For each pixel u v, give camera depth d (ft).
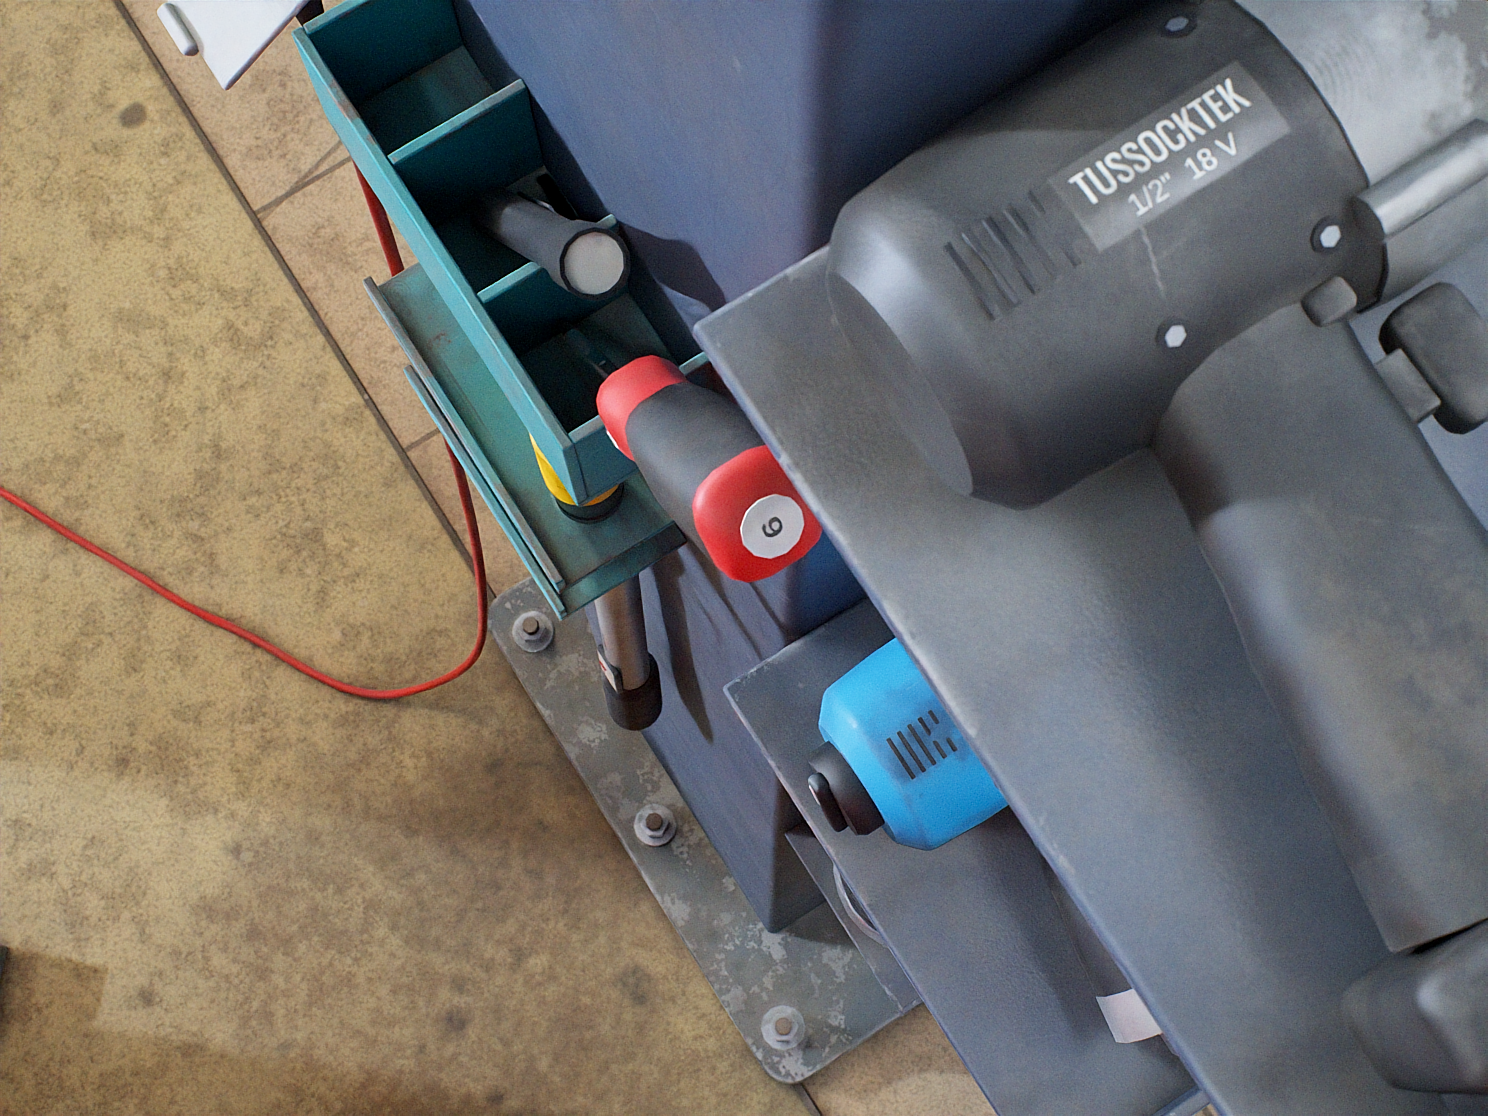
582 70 1.860
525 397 2.083
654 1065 6.723
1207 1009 1.359
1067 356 1.256
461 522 7.160
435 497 7.182
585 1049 6.737
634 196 1.967
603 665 4.200
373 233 7.418
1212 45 1.283
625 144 1.872
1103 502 1.441
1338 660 1.251
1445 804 1.222
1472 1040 1.149
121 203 7.459
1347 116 1.261
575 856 6.886
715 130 1.552
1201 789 1.393
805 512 1.757
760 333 1.473
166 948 6.826
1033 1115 2.550
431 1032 6.754
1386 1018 1.234
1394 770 1.233
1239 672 1.412
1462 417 1.317
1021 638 1.419
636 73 1.679
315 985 6.793
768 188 1.508
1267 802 1.391
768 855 4.954
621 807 6.858
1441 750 1.228
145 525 7.171
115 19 7.633
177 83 7.565
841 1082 6.701
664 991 6.778
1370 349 1.466
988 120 1.313
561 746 6.927
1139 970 1.365
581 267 1.869
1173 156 1.258
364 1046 6.745
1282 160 1.261
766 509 1.739
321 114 7.531
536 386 2.261
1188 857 1.382
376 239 7.413
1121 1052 2.567
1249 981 1.363
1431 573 1.253
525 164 2.294
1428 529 1.264
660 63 1.589
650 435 1.855
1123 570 1.430
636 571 3.023
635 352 2.270
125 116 7.540
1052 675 1.413
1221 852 1.383
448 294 2.213
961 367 1.258
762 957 6.737
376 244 7.408
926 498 1.443
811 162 1.387
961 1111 6.676
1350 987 1.335
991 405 1.261
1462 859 1.215
